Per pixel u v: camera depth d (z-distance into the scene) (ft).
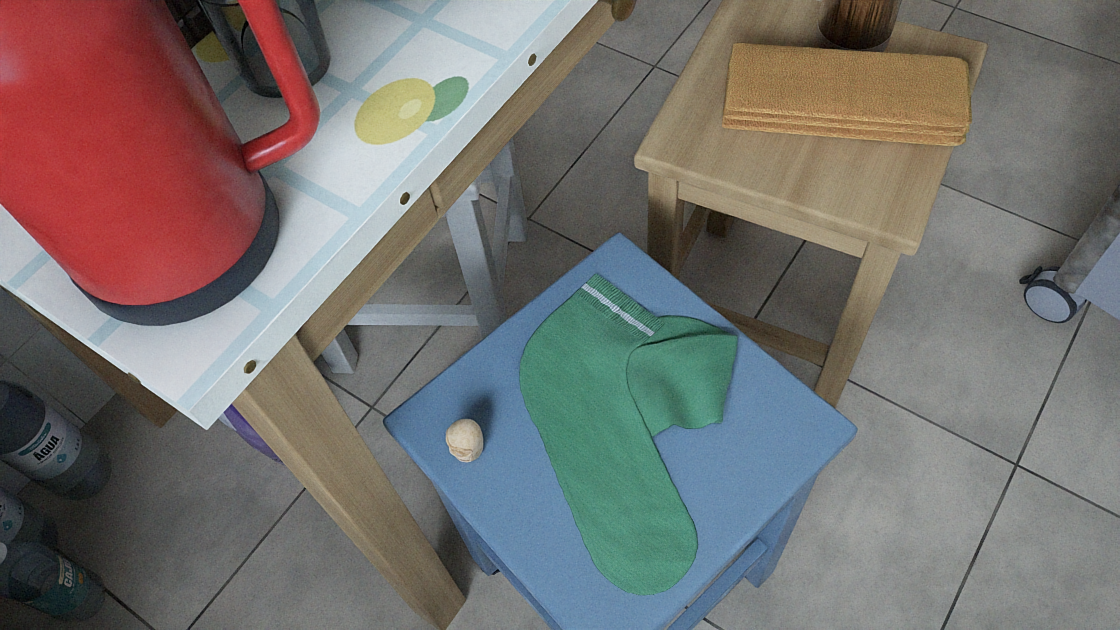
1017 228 4.645
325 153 1.857
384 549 2.872
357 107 1.918
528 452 2.614
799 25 3.431
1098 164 4.817
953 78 3.062
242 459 4.290
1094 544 3.805
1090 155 4.851
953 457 4.044
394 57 1.988
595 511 2.502
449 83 1.935
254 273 1.691
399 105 1.912
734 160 3.116
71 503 4.237
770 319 4.475
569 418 2.650
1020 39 5.324
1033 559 3.791
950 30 5.403
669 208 3.383
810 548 3.882
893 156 3.075
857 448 4.098
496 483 2.572
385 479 2.644
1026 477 3.973
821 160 3.089
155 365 1.623
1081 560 3.775
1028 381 4.206
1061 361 4.246
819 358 3.789
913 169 3.041
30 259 1.769
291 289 1.687
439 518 4.070
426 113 1.894
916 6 5.528
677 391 2.655
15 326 3.852
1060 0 5.466
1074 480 3.951
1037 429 4.083
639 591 2.382
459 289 4.700
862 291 3.265
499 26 2.015
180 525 4.142
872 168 3.055
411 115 1.894
